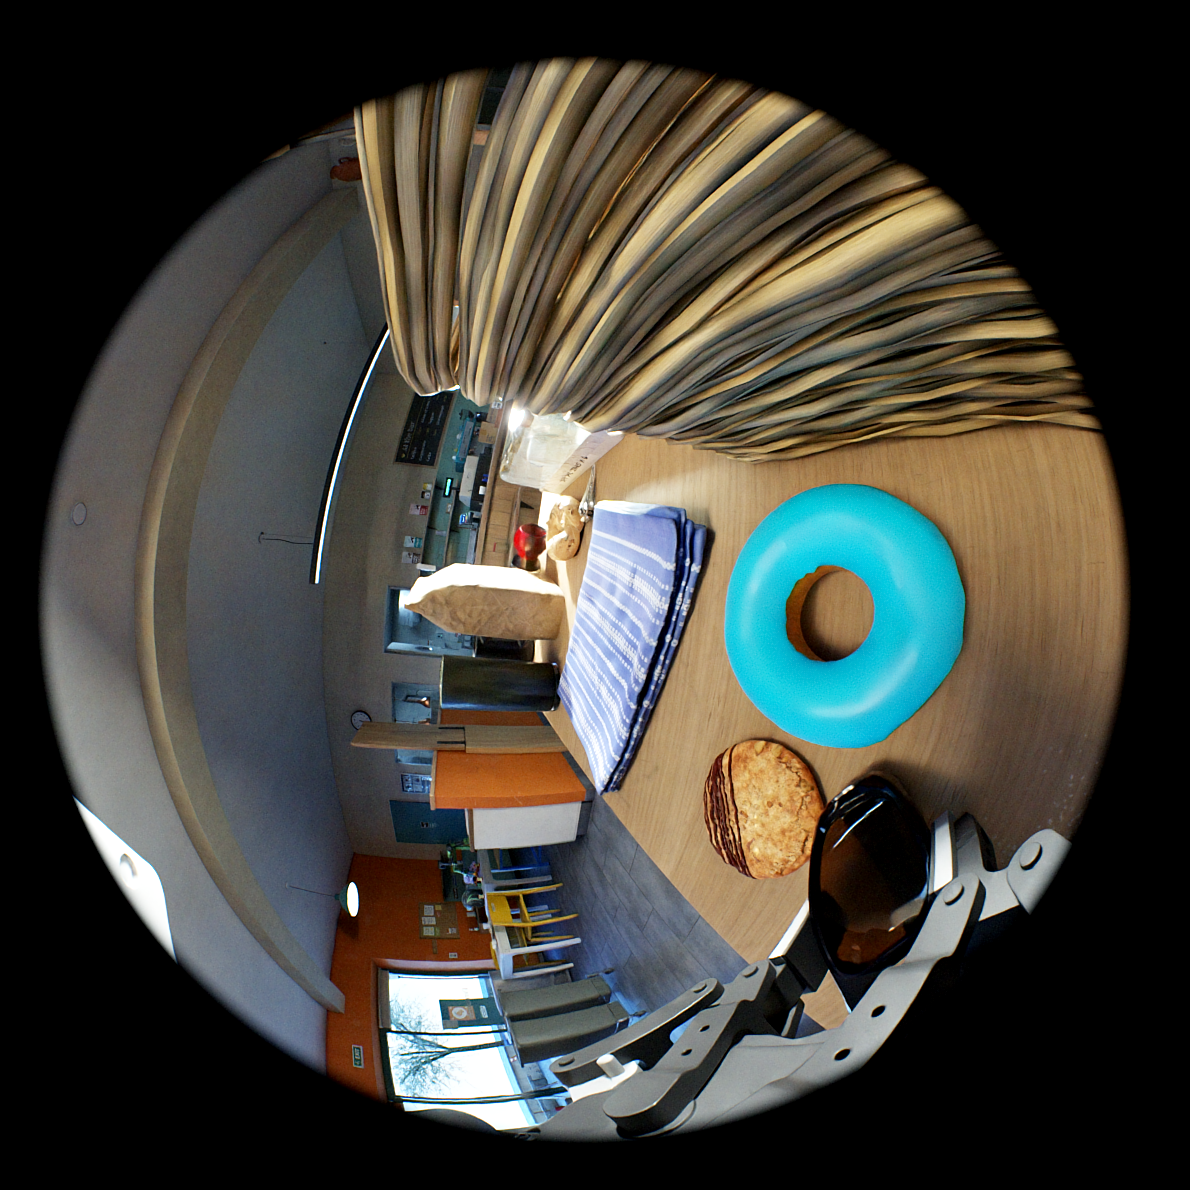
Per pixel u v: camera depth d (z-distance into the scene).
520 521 2.290
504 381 0.087
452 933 2.780
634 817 0.218
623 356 0.071
